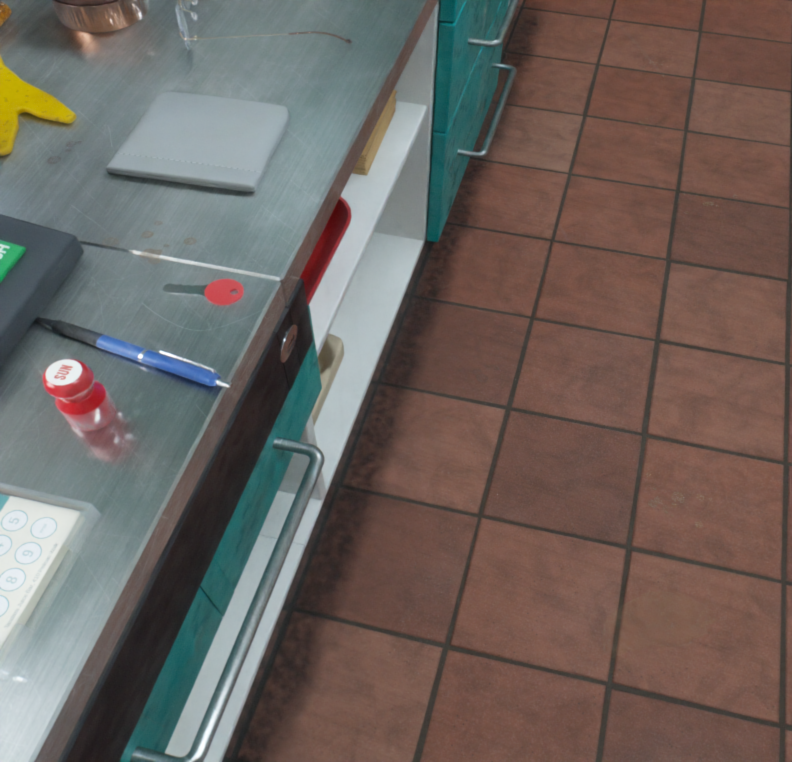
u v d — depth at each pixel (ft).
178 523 1.852
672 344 5.327
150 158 2.355
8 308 1.928
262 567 4.039
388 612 4.252
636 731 3.918
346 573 4.376
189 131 2.413
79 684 1.537
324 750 3.858
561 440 4.879
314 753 3.850
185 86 2.598
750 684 4.049
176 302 2.061
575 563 4.418
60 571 1.637
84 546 1.669
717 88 6.979
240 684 3.707
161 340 1.988
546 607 4.273
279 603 3.931
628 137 6.578
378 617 4.236
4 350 1.910
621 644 4.162
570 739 3.893
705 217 6.030
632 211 6.067
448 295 5.561
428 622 4.222
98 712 1.658
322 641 4.160
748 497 4.664
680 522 4.569
